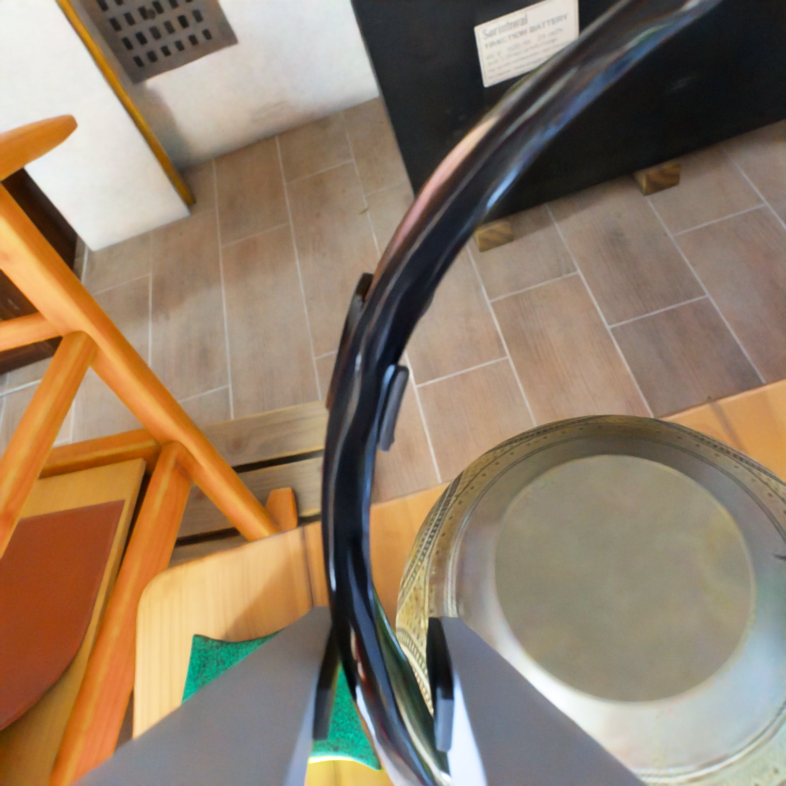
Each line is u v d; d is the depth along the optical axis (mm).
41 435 551
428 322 1439
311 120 1926
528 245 1477
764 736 186
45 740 578
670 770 185
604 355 1286
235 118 1875
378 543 387
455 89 1181
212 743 68
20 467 524
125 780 60
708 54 1224
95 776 61
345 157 1804
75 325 622
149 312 1689
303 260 1639
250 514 886
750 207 1375
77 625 645
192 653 354
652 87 1258
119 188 1752
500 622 203
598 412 1228
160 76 1741
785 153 1423
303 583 387
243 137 1927
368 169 1753
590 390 1255
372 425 88
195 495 1076
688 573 195
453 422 1296
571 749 74
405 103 1183
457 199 76
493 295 1431
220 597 396
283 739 71
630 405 1218
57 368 595
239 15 1659
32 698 568
